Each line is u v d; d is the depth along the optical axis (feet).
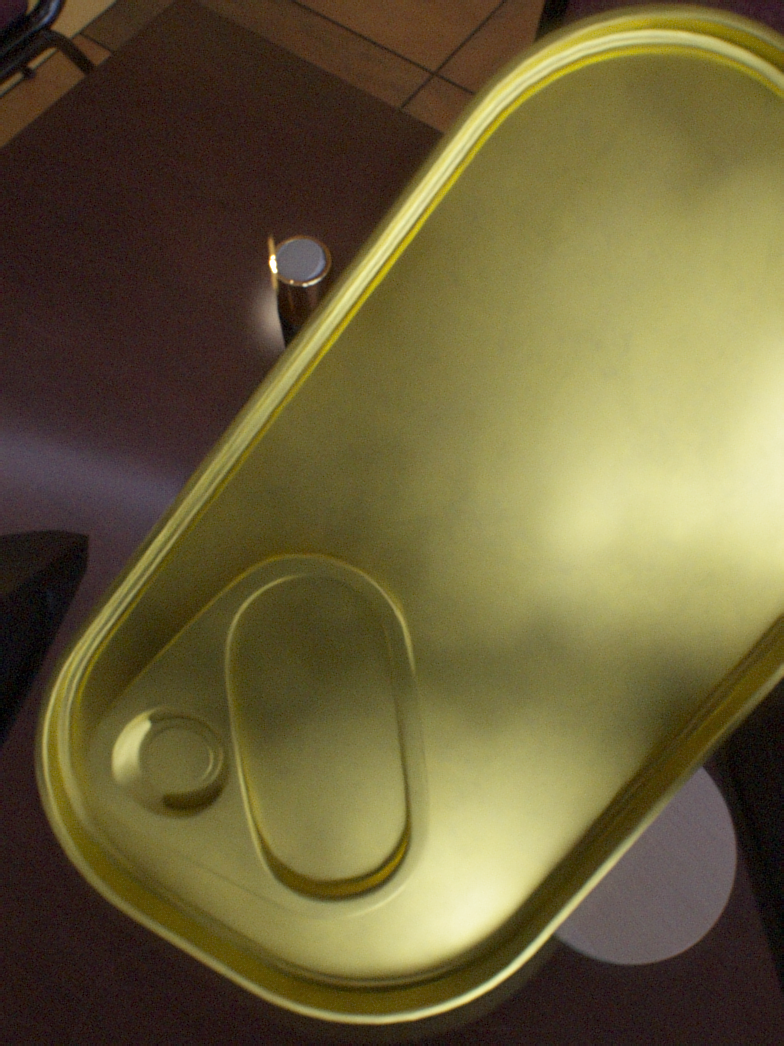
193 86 1.957
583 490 0.280
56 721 0.288
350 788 0.299
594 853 0.304
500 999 1.258
